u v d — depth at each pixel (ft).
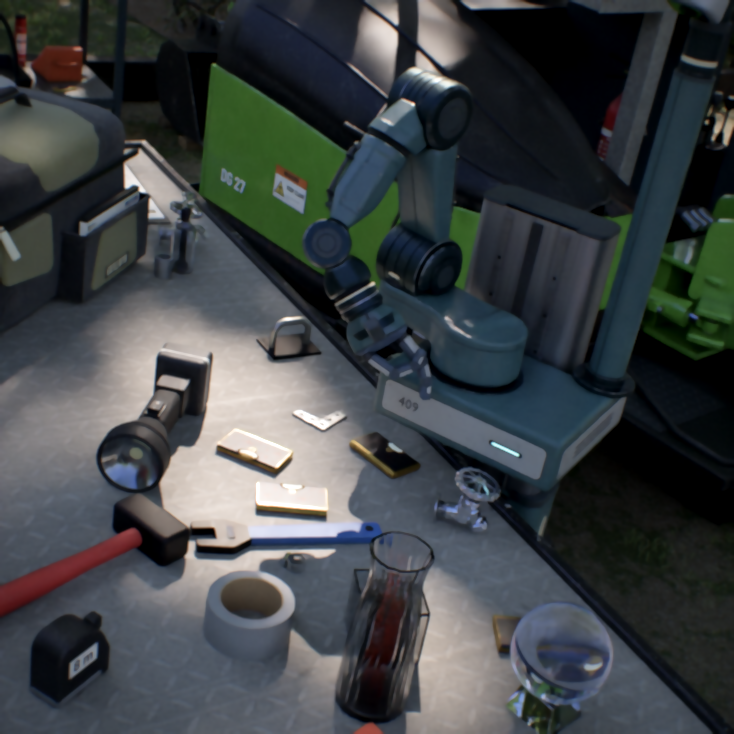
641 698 4.428
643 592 10.332
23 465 5.078
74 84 17.662
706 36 4.688
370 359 5.005
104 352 6.045
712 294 9.937
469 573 4.926
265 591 4.441
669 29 9.691
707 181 11.698
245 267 7.244
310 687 4.196
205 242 7.478
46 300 6.337
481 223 5.599
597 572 10.479
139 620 4.353
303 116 9.303
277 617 4.258
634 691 4.455
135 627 4.317
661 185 4.980
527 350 5.680
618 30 11.461
